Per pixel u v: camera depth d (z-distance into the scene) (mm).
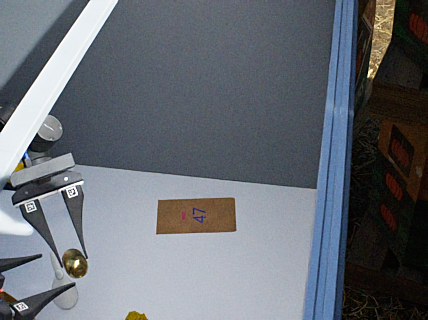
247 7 1624
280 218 1873
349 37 990
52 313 1652
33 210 1307
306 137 1844
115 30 1737
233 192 1958
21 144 803
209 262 1762
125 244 1820
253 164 1942
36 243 1831
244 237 1825
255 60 1717
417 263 2474
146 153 1992
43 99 869
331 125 833
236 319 1623
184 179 2007
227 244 1808
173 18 1682
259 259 1764
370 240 2623
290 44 1668
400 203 2416
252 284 1702
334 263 667
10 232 1865
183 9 1661
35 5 1731
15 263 1260
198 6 1647
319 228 704
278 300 1661
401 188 2384
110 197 1960
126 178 2019
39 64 1853
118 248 1809
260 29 1657
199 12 1658
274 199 1931
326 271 669
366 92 3369
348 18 1033
